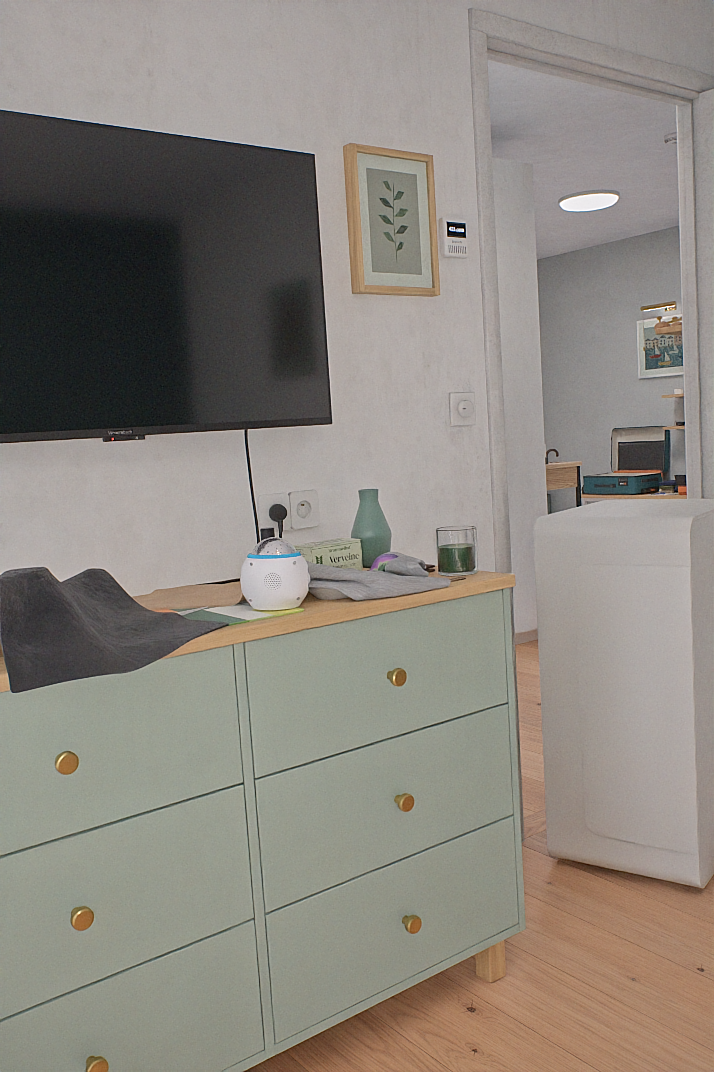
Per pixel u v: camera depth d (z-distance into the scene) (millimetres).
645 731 2240
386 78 2214
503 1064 1696
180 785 1474
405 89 2248
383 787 1711
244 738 1538
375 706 1692
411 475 2313
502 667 1874
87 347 1750
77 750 1375
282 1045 1610
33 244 1684
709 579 2259
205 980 1516
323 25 2106
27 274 1680
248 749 1544
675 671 2182
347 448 2198
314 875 1631
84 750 1381
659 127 4779
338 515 2191
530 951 2052
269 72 2032
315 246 2031
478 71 2361
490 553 2481
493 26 2384
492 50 2463
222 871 1525
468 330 2400
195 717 1484
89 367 1754
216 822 1514
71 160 1717
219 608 1680
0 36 1708
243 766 1540
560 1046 1735
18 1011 1342
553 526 2320
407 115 2255
